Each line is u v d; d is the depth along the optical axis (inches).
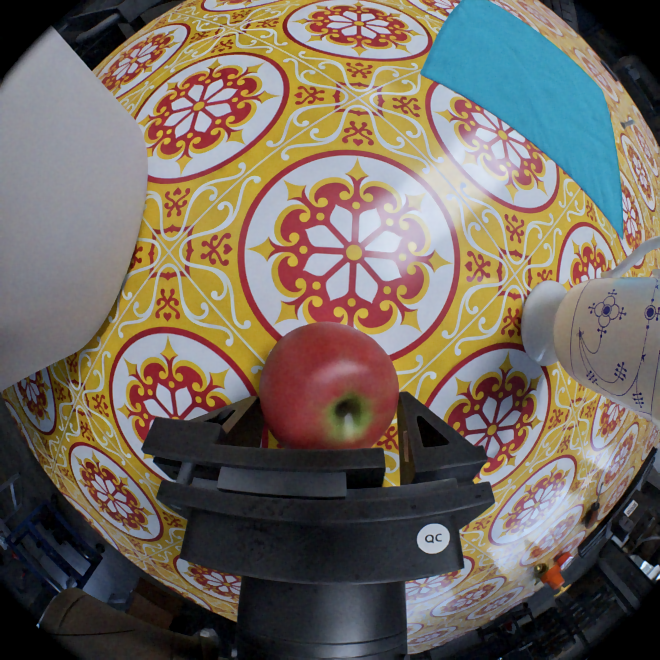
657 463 24.17
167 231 6.00
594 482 8.35
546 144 5.72
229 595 8.36
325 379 4.07
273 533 2.36
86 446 6.88
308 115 5.65
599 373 3.59
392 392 4.56
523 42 4.59
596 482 8.39
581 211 6.16
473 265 6.39
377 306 6.47
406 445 4.35
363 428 4.47
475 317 6.60
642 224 6.20
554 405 7.18
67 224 2.89
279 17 4.71
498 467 7.41
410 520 2.36
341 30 4.98
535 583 9.65
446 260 6.36
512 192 6.09
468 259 6.36
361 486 3.20
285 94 5.50
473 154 5.90
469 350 6.72
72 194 2.72
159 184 5.76
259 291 6.33
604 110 5.03
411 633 10.12
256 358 6.56
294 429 4.08
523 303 6.59
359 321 6.51
